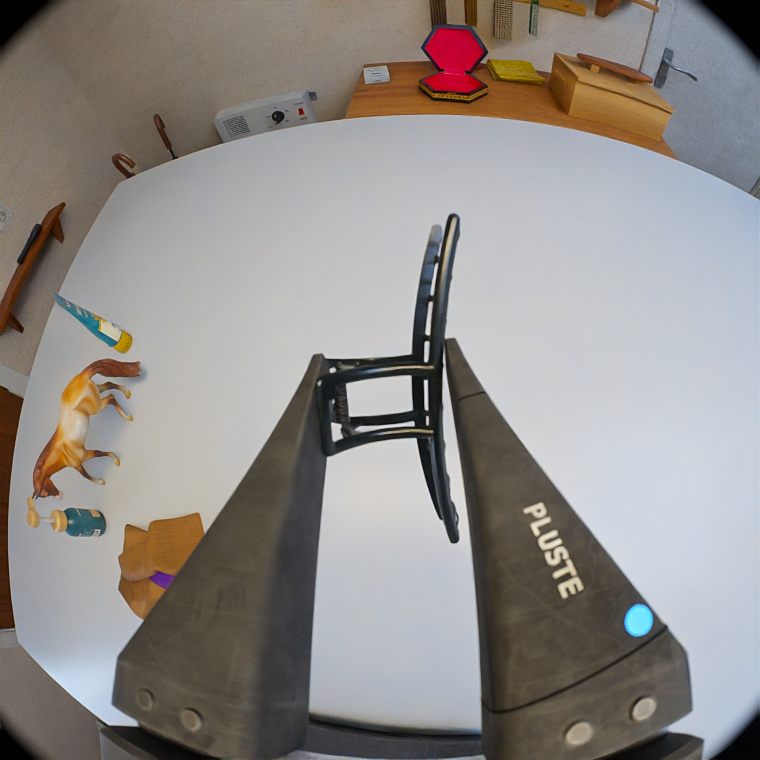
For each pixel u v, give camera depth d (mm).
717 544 269
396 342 421
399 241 470
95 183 951
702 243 406
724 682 174
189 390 444
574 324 397
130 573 342
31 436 480
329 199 519
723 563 256
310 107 958
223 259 511
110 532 394
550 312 406
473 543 67
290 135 615
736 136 562
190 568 57
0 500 637
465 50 586
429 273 111
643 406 350
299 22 632
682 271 396
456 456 370
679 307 380
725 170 751
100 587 366
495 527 56
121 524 395
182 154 1145
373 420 118
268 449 80
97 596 362
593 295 405
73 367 506
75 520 338
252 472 75
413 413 121
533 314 408
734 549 257
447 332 416
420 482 367
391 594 332
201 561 58
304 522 74
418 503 360
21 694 374
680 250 408
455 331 415
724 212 422
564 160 496
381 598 332
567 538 51
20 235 665
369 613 328
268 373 433
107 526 397
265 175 572
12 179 546
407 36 684
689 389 343
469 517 73
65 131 688
